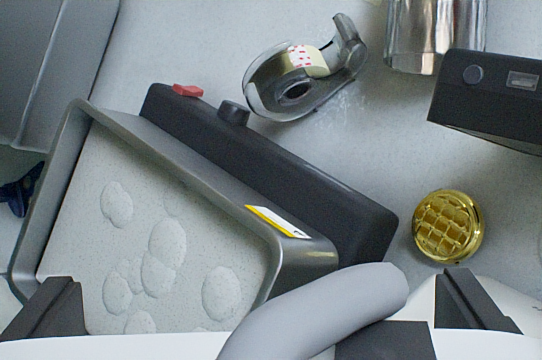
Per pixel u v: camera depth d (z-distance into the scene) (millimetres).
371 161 583
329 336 98
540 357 109
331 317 98
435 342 113
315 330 95
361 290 107
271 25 662
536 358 109
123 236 602
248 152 594
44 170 640
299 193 559
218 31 701
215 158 616
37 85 750
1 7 695
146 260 578
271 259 506
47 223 660
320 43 626
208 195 518
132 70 773
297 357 92
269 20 664
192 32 723
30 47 729
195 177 528
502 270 509
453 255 515
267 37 663
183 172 535
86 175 640
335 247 534
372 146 584
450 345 112
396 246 561
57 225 658
